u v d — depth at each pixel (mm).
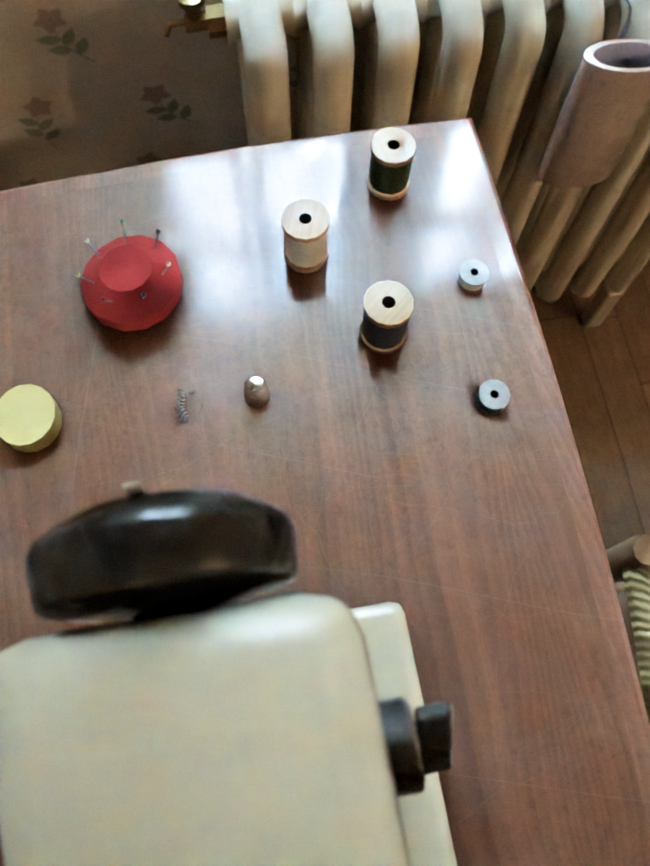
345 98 696
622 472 1274
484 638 466
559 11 694
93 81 839
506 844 428
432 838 373
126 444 498
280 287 535
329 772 191
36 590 210
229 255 542
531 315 533
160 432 501
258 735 194
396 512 488
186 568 198
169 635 203
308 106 783
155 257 500
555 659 462
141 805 187
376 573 476
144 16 766
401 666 400
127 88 861
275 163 567
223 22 642
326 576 475
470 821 432
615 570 816
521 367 521
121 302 492
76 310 527
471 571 478
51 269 536
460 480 496
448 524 487
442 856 371
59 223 548
